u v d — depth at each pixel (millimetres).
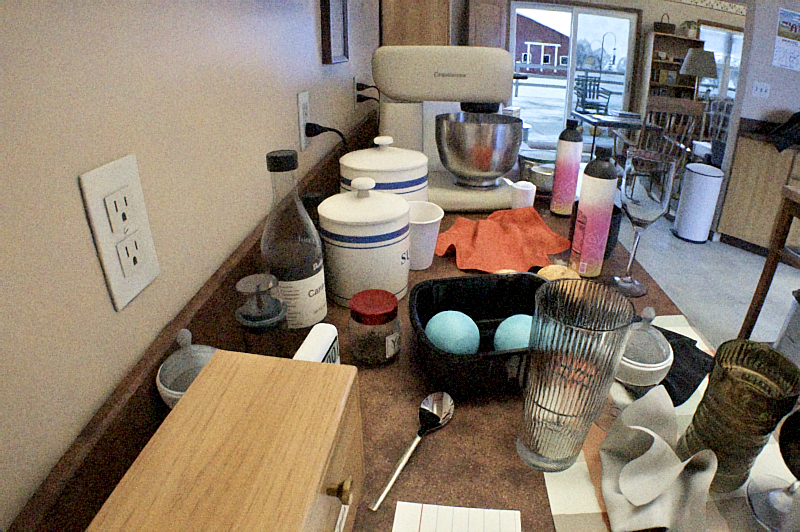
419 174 717
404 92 903
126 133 325
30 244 233
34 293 237
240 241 578
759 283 1575
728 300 2299
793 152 2424
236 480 215
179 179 416
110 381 313
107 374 310
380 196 597
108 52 288
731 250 2953
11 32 196
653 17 5028
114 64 298
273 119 679
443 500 338
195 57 422
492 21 4927
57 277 258
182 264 430
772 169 2577
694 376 446
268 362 307
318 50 926
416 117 934
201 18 423
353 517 317
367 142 1621
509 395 450
